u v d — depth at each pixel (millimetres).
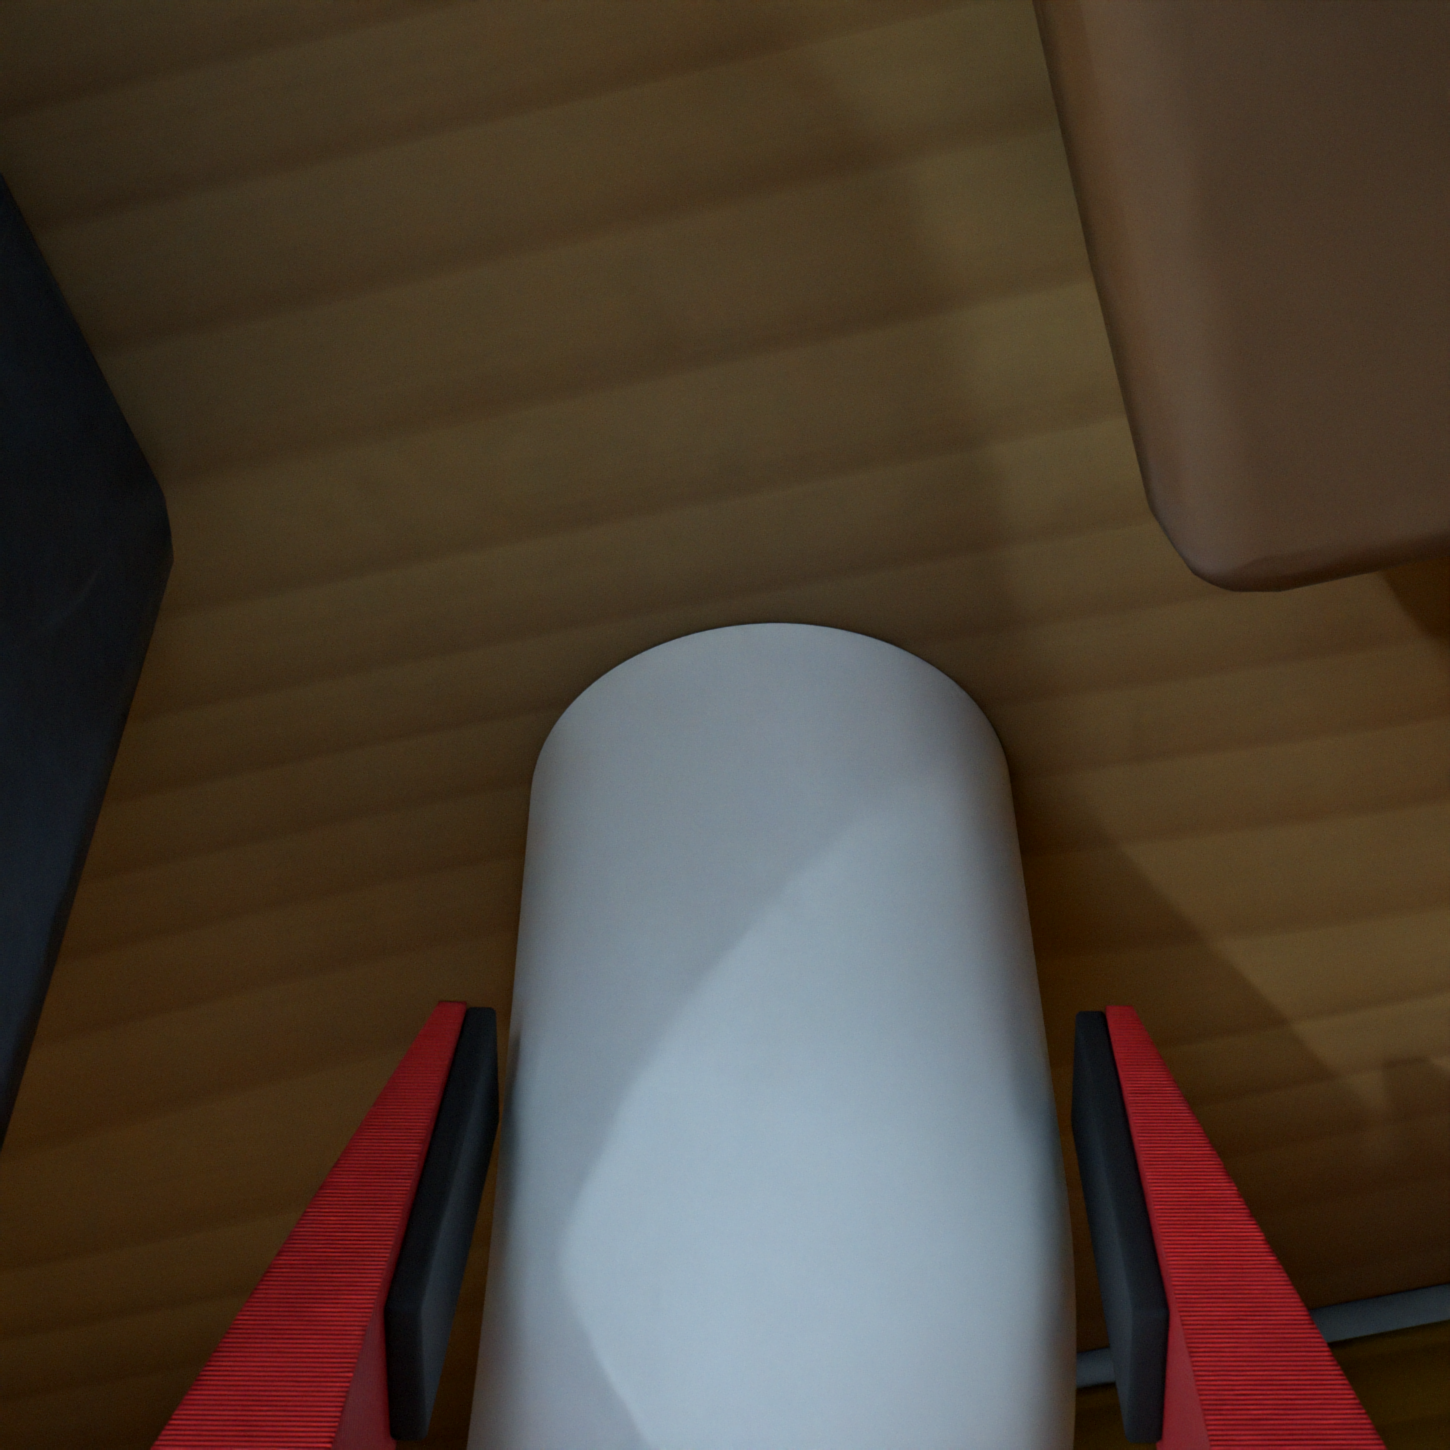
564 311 164
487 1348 146
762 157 158
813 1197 140
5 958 128
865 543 177
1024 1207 147
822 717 172
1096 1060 154
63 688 143
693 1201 140
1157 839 195
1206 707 187
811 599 179
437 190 158
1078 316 166
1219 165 114
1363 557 129
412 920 196
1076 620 182
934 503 175
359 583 176
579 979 158
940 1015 153
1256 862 197
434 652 180
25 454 145
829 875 159
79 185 157
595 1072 150
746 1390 135
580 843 169
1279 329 119
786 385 168
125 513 157
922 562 178
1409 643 185
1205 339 120
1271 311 119
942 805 170
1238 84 111
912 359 168
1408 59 111
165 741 184
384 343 165
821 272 163
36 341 150
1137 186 115
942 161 159
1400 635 184
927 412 170
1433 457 124
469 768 187
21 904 131
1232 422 123
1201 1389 120
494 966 200
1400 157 114
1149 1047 154
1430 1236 227
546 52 153
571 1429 137
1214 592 181
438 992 201
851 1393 135
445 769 187
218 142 155
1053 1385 144
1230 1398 119
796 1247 138
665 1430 135
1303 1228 226
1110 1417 232
